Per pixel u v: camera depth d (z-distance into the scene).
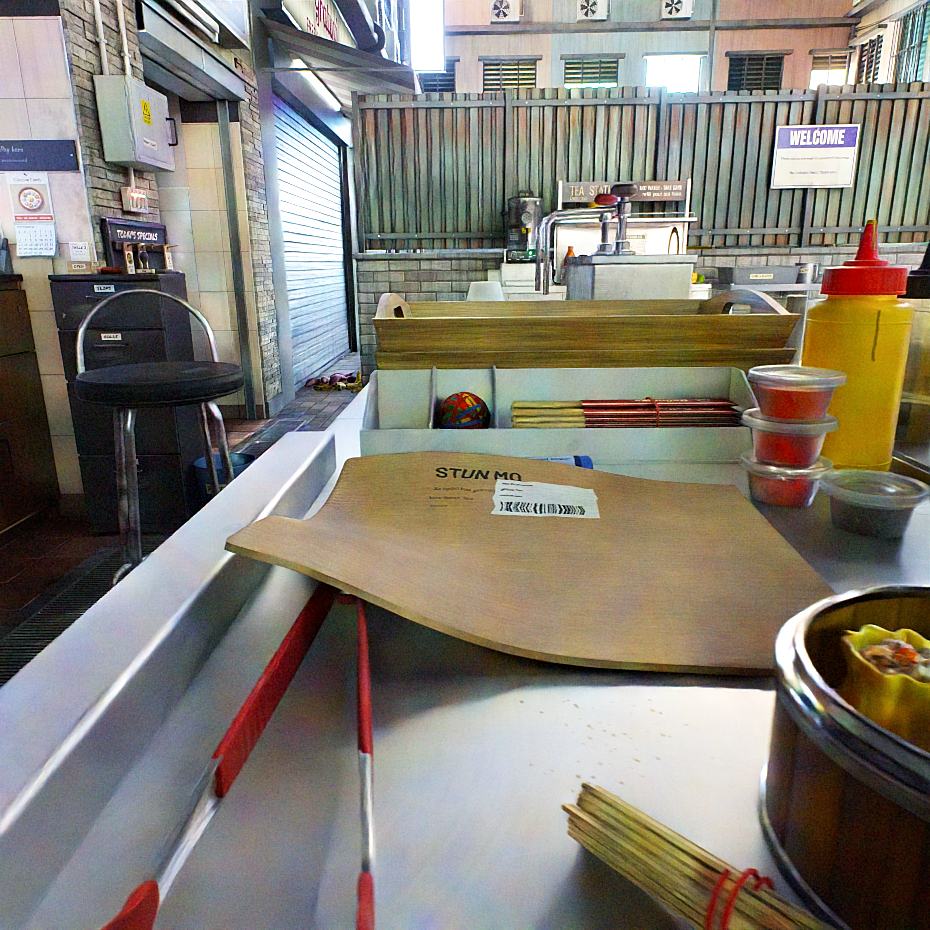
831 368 0.575
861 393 0.568
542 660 0.326
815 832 0.202
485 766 0.264
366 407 0.682
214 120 4.493
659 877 0.200
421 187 5.141
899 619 0.265
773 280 4.657
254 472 0.516
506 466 0.567
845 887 0.193
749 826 0.236
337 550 0.362
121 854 0.227
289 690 0.313
